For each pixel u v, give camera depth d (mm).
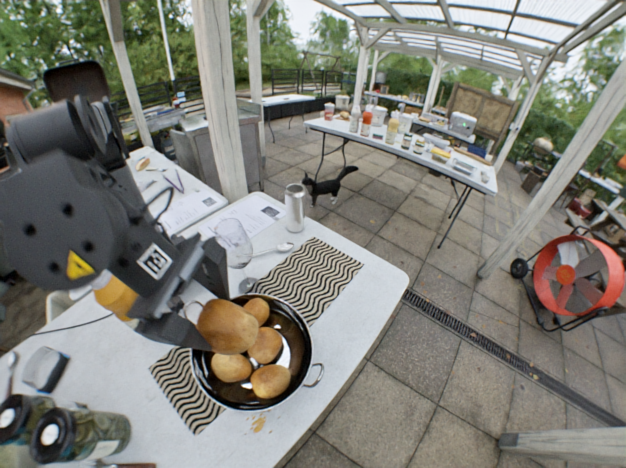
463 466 619
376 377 1011
